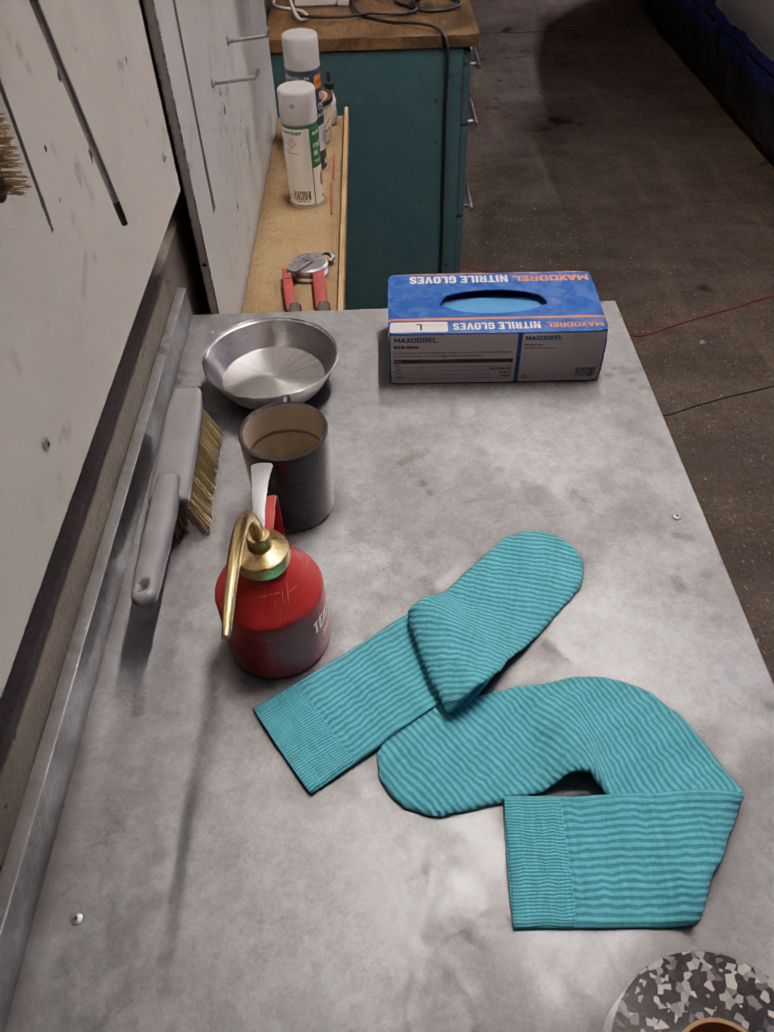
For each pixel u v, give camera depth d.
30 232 0.486
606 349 0.920
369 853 0.530
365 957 0.487
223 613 0.424
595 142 3.521
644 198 3.135
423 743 0.576
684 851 0.512
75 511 0.638
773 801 0.548
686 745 0.573
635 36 4.537
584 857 0.520
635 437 0.813
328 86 1.658
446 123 1.879
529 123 3.688
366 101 1.854
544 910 0.498
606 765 0.560
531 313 0.854
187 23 0.921
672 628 0.649
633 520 0.733
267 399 0.811
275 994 0.474
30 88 0.493
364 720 0.592
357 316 0.979
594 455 0.795
